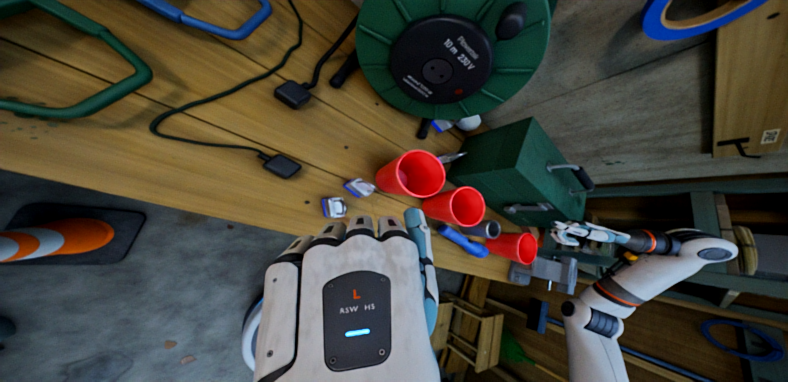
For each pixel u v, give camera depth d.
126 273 0.757
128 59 0.201
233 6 0.282
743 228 0.579
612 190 0.791
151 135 0.230
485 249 0.504
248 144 0.280
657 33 0.279
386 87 0.351
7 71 0.183
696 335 1.046
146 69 0.207
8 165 0.180
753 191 0.568
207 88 0.260
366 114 0.389
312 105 0.333
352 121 0.372
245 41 0.287
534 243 0.549
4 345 0.616
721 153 0.487
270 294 0.087
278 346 0.071
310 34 0.340
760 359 0.851
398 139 0.429
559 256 0.790
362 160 0.377
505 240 0.528
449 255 0.491
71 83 0.202
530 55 0.243
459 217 0.444
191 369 0.834
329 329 0.074
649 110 0.447
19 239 0.489
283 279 0.091
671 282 0.379
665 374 1.011
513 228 0.675
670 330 1.107
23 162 0.184
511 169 0.371
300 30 0.326
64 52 0.201
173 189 0.237
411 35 0.243
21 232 0.509
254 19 0.263
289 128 0.311
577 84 0.433
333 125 0.351
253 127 0.285
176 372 0.810
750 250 0.537
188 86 0.250
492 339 1.226
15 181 0.645
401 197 0.422
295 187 0.310
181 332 0.826
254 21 0.263
